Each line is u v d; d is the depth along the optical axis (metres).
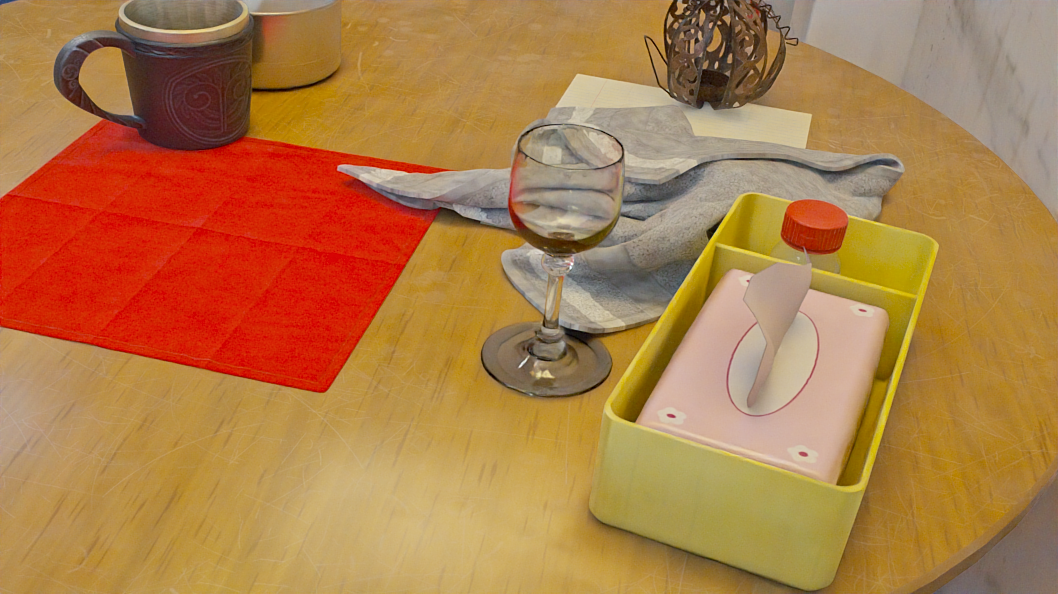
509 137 0.973
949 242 0.885
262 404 0.668
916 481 0.657
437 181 0.871
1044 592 0.882
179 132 0.896
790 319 0.655
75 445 0.627
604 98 1.052
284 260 0.791
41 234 0.794
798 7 1.948
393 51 1.105
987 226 0.911
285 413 0.663
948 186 0.962
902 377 0.737
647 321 0.763
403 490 0.619
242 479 0.616
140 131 0.914
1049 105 1.062
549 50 1.136
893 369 0.716
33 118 0.937
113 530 0.579
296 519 0.595
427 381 0.697
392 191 0.853
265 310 0.742
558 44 1.151
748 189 0.818
